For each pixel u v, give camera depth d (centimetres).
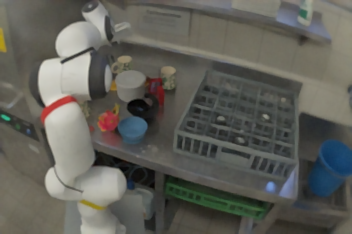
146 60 162.9
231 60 145.9
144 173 202.3
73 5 122.4
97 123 114.6
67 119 54.0
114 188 70.7
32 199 175.4
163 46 155.6
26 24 95.1
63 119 53.6
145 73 156.0
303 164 160.3
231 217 178.0
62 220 166.1
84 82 56.4
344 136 143.6
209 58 147.5
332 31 111.4
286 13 106.0
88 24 66.3
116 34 109.8
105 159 214.7
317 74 130.0
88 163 63.7
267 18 95.4
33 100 115.1
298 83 135.7
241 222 158.2
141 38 157.1
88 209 77.4
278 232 166.1
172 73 145.7
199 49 148.8
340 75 123.7
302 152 162.0
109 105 131.9
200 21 137.7
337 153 135.3
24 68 103.0
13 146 154.3
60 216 168.4
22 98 110.2
